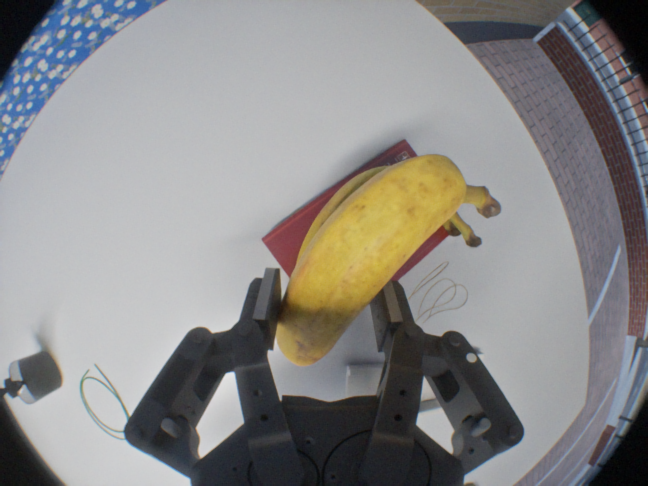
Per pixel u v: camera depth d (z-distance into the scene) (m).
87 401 0.220
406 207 0.092
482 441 0.060
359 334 0.265
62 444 0.187
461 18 0.902
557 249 0.301
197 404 0.080
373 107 0.279
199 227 0.255
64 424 0.201
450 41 0.302
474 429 0.062
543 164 0.306
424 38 0.296
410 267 0.254
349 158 0.273
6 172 0.206
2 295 0.195
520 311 0.287
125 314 0.241
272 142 0.266
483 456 0.054
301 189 0.267
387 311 0.109
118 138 0.248
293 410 0.071
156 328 0.244
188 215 0.254
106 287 0.239
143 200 0.250
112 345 0.235
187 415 0.073
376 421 0.063
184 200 0.255
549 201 0.303
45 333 0.217
